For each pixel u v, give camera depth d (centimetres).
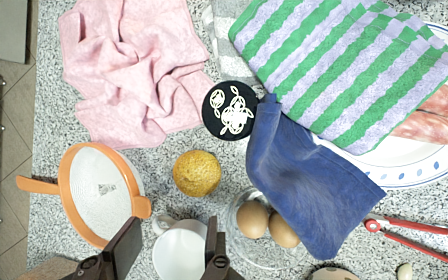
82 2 30.5
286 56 21.5
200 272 29.2
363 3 22.9
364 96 20.3
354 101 20.4
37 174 37.3
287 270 30.3
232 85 21.5
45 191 33.7
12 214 146.0
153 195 33.3
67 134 34.9
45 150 36.3
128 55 29.9
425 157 23.7
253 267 31.4
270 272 30.9
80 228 32.5
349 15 21.8
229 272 11.9
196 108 28.9
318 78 21.6
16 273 152.7
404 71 19.7
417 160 23.9
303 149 24.3
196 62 27.3
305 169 25.7
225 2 22.8
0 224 149.5
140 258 35.3
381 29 20.6
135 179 26.8
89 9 30.6
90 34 31.4
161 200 33.1
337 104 20.6
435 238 26.0
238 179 30.0
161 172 32.4
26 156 136.9
